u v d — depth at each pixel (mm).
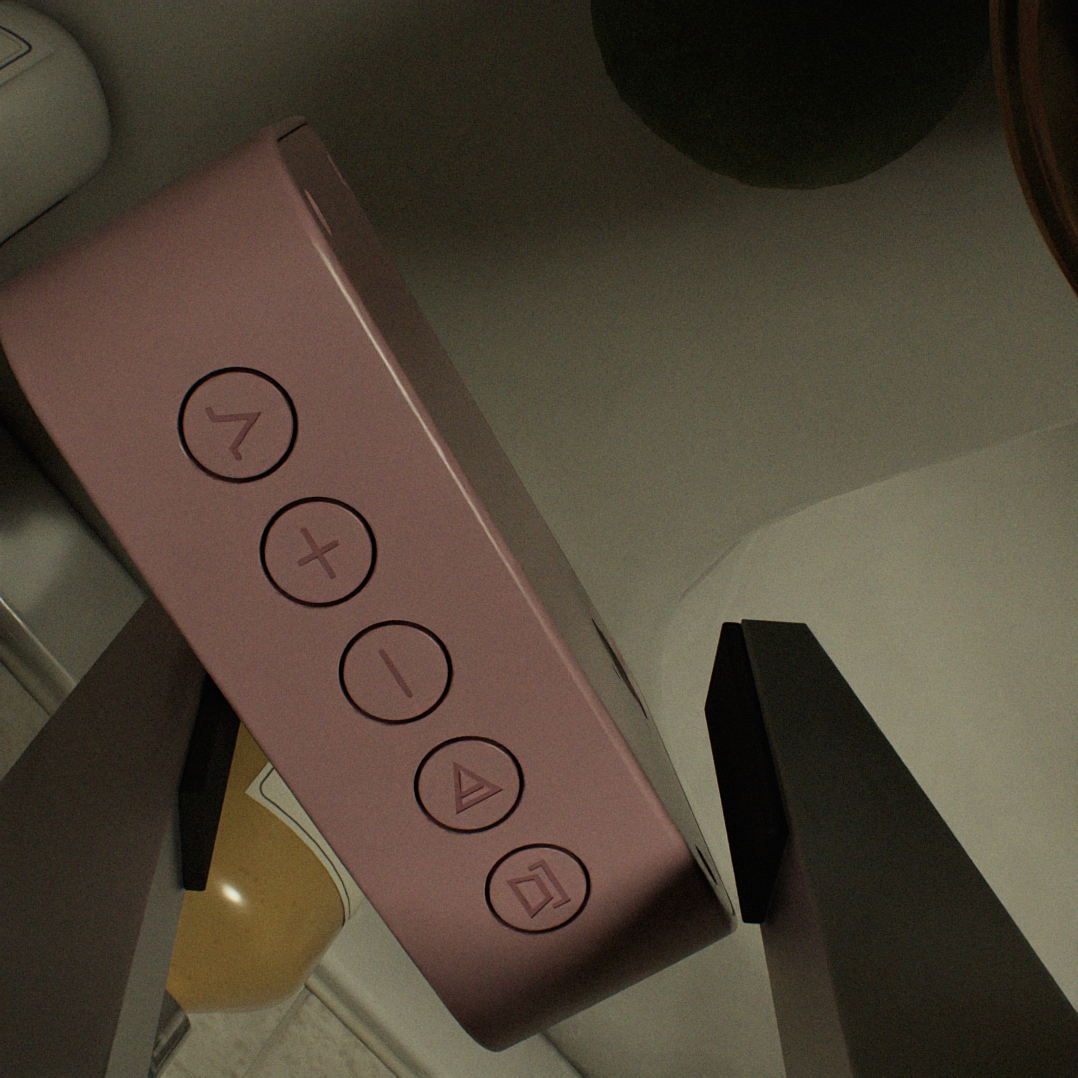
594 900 135
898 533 480
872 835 128
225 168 118
